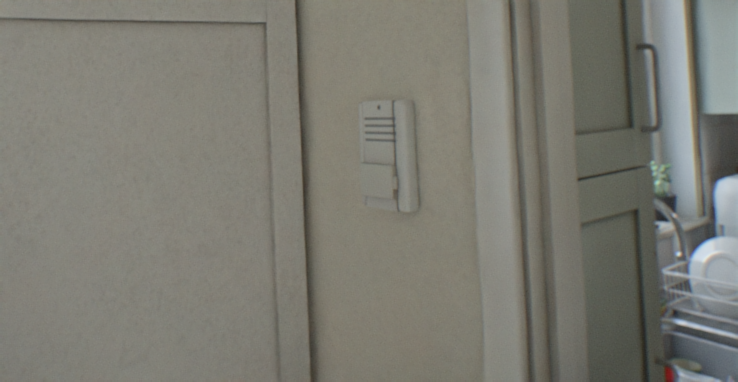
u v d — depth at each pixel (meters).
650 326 1.149
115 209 0.846
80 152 0.825
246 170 0.957
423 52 0.796
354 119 0.915
